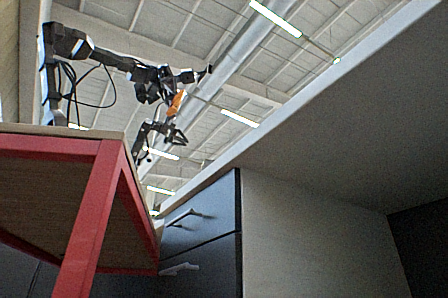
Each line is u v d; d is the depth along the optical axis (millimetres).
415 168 655
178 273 719
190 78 927
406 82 421
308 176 696
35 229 749
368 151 592
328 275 644
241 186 630
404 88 432
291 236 638
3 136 351
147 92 6291
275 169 666
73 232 295
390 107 470
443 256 761
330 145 574
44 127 365
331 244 704
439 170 663
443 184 730
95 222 304
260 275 539
